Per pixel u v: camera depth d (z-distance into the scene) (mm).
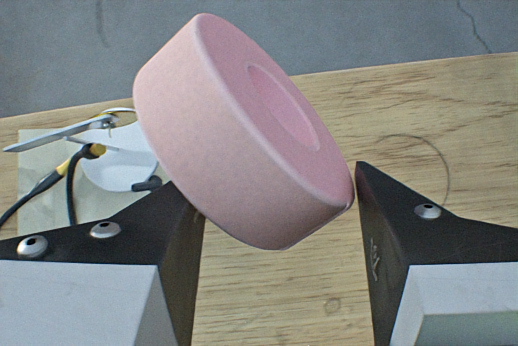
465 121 295
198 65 102
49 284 77
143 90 112
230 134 99
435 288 74
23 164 320
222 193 105
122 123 254
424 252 84
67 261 85
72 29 1268
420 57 1184
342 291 299
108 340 67
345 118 302
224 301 305
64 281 77
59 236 92
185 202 109
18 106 1275
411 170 298
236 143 99
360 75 302
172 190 117
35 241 88
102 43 1258
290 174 102
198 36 107
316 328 299
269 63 148
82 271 79
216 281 306
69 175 295
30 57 1277
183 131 103
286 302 302
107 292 75
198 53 103
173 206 107
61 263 81
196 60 103
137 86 115
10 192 321
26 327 69
